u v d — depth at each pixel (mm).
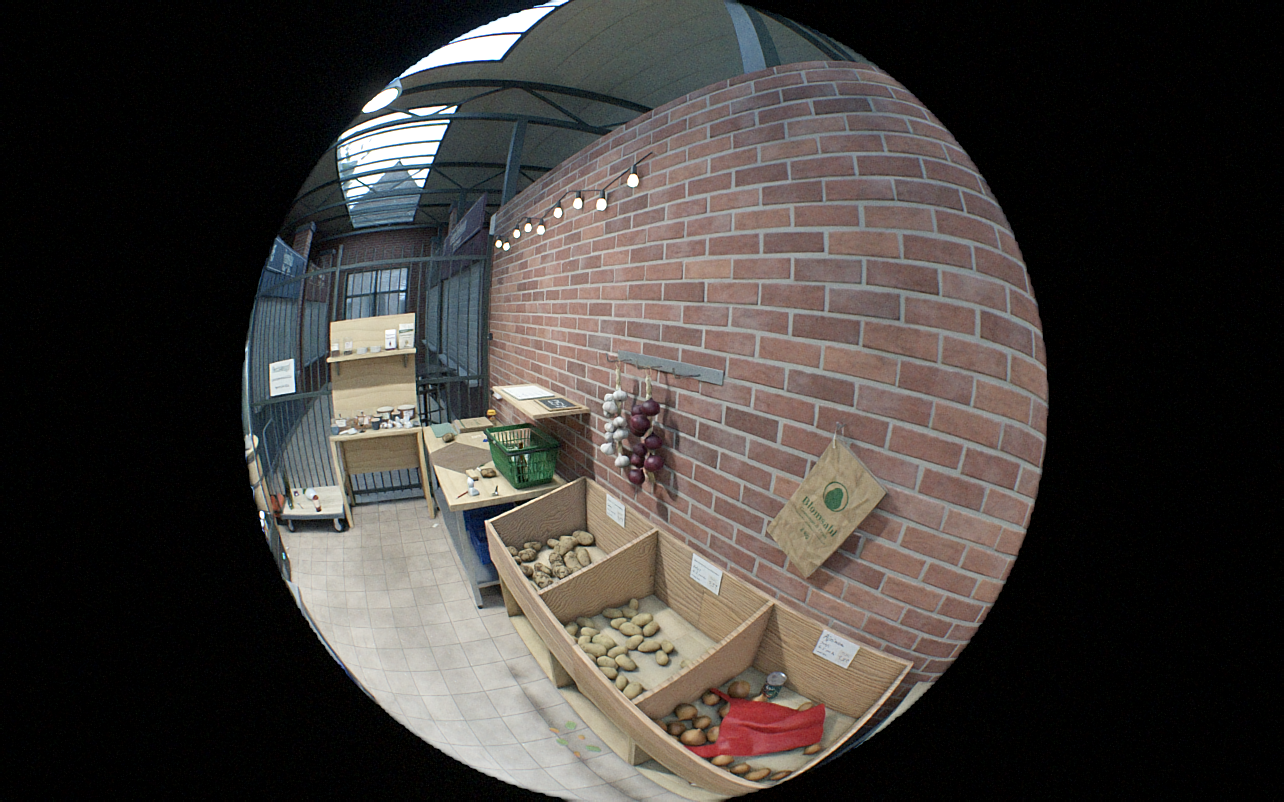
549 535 1959
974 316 590
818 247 930
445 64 1879
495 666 1583
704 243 1268
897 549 793
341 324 2578
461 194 5364
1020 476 466
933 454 718
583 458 2098
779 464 1113
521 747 1028
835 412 951
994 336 544
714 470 1336
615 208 1668
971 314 597
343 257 7784
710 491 1358
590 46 2301
